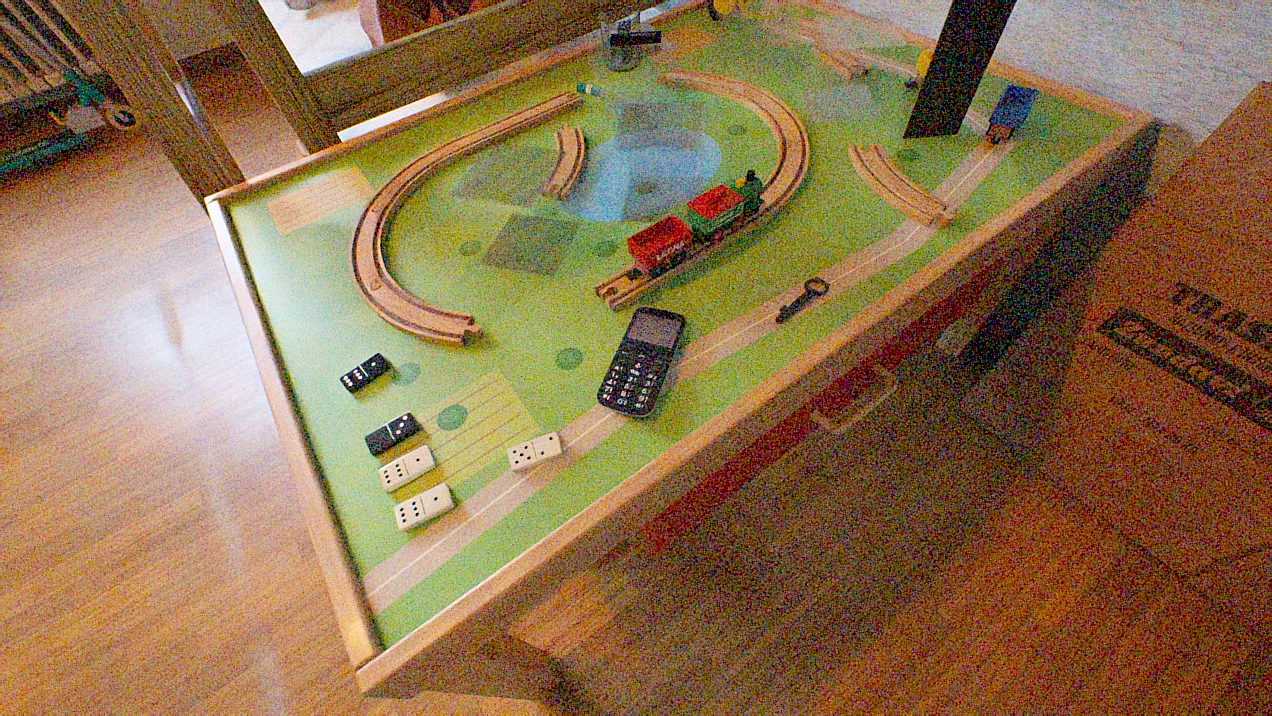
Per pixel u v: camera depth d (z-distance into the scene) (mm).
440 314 566
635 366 496
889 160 652
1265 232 592
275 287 629
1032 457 907
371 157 784
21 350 1318
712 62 868
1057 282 885
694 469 466
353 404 516
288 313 600
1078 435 833
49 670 861
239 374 1208
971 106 728
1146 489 784
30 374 1265
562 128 769
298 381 539
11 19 1839
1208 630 757
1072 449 848
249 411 1142
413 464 461
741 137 731
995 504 888
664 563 877
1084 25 684
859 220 610
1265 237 594
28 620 913
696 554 882
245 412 1141
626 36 695
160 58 936
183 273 1444
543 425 483
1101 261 724
